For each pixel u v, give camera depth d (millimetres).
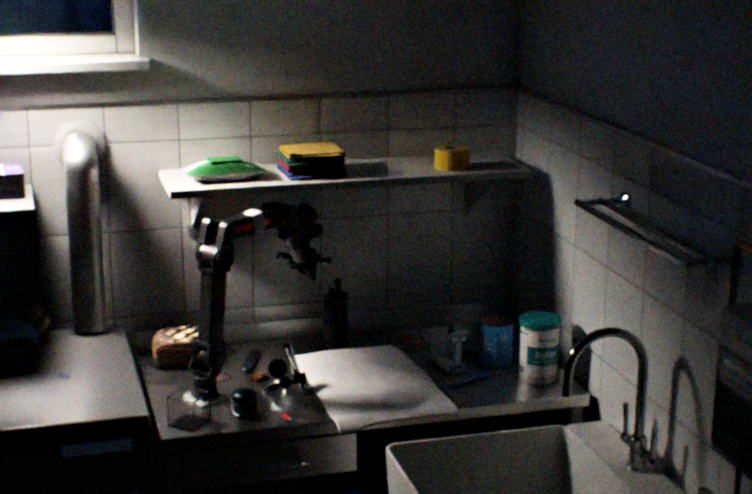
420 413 3295
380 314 3875
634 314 3193
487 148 3852
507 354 3599
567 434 3317
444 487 3278
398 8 3677
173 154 3608
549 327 3441
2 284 3576
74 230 3486
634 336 2994
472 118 3815
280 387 3411
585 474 3219
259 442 3222
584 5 3367
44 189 3539
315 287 3822
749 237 2666
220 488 3799
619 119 3216
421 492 3264
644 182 3096
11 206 3286
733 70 2695
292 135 3684
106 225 3610
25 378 3245
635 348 3003
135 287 3678
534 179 3753
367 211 3803
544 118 3653
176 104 3575
